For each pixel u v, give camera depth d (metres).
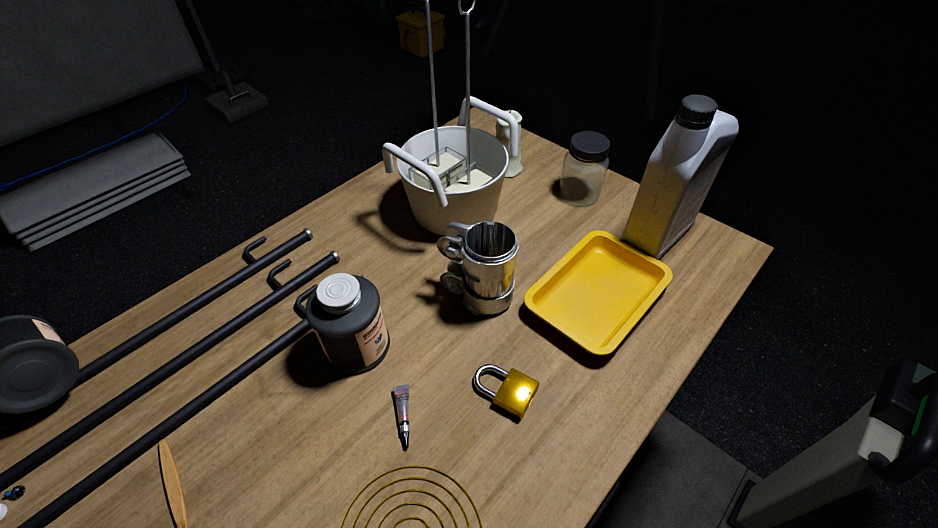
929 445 0.705
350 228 0.790
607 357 0.616
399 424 0.561
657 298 0.679
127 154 2.155
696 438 1.405
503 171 0.709
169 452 0.538
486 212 0.747
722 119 0.588
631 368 0.604
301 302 0.687
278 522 0.493
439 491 0.510
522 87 2.843
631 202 0.819
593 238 0.726
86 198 1.991
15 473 0.520
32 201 1.950
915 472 0.719
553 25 3.447
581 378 0.596
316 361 0.621
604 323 0.647
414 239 0.769
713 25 3.389
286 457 0.538
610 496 0.617
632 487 1.317
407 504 0.501
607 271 0.710
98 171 2.077
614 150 2.391
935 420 0.727
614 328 0.641
